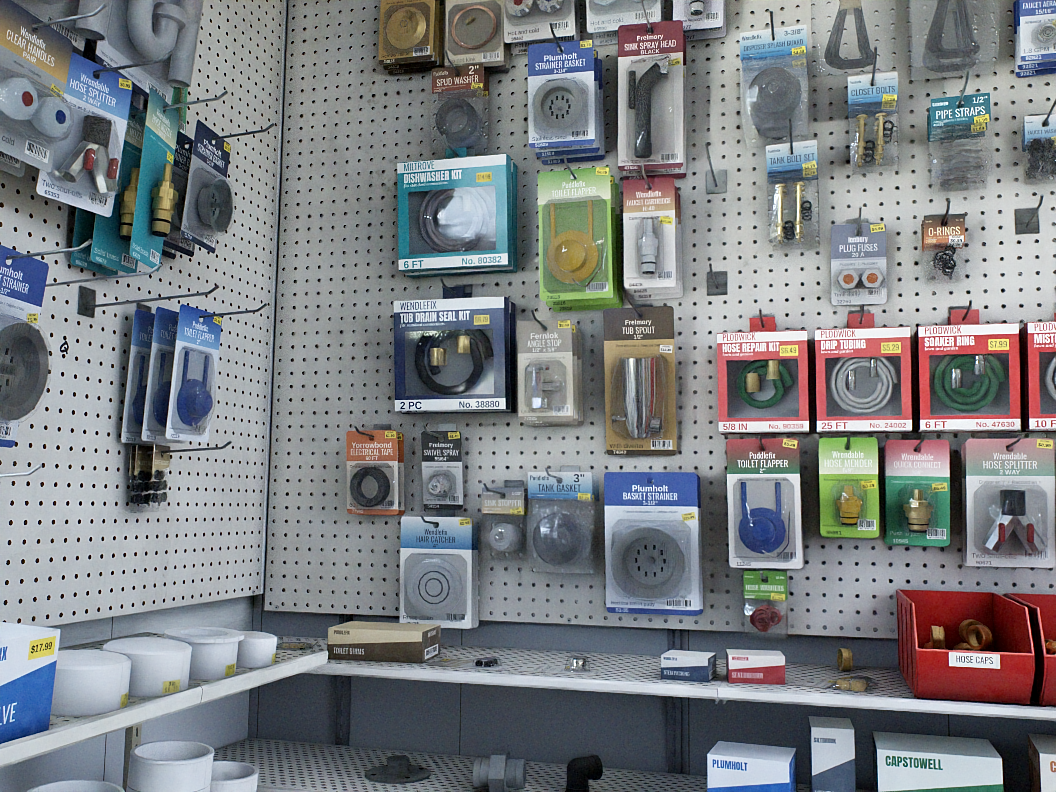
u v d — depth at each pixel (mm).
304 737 1884
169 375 1538
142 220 1402
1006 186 1607
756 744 1664
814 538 1630
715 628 1658
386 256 1894
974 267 1607
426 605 1747
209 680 1293
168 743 1327
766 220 1706
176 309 1652
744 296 1702
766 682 1444
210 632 1368
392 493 1799
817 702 1357
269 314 1933
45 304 1370
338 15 1977
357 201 1923
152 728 1643
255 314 1885
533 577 1751
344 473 1870
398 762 1635
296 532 1884
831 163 1730
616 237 1759
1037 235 1587
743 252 1711
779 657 1445
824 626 1618
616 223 1760
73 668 1070
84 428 1439
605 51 1817
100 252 1408
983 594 1542
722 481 1680
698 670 1457
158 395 1507
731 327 1703
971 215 1617
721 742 1517
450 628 1829
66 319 1408
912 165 1650
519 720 1776
